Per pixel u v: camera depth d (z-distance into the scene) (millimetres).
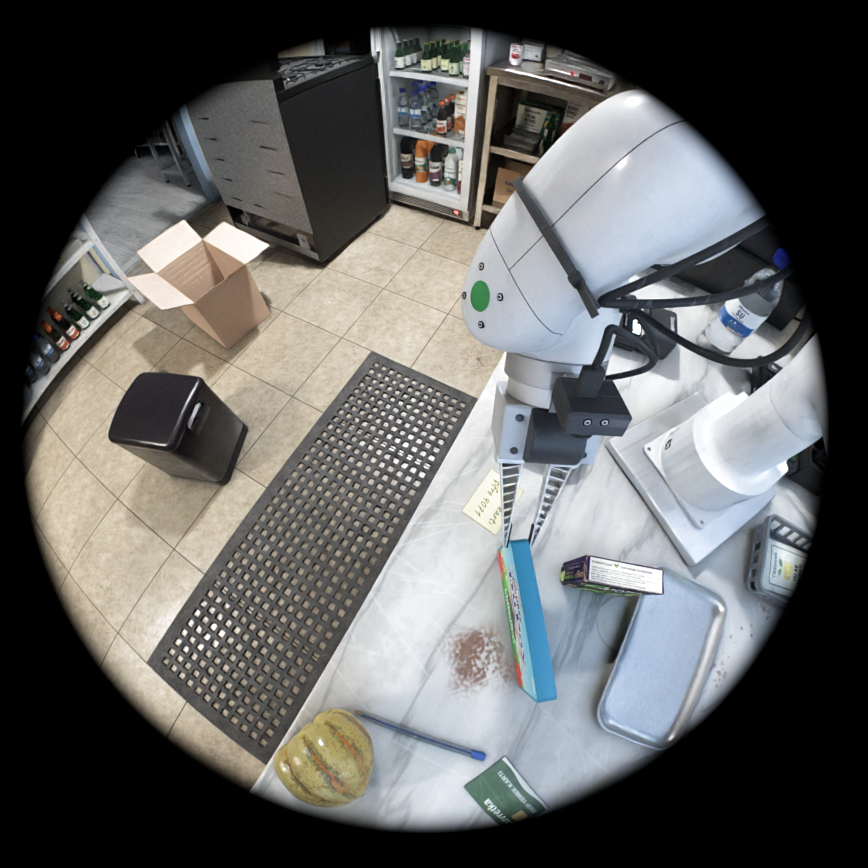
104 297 1702
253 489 1402
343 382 1633
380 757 323
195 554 1282
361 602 1210
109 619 1153
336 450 1478
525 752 323
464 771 316
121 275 1706
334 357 1700
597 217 138
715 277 594
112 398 1609
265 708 1045
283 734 1013
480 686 355
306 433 1515
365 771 271
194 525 1332
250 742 993
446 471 465
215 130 1479
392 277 1952
